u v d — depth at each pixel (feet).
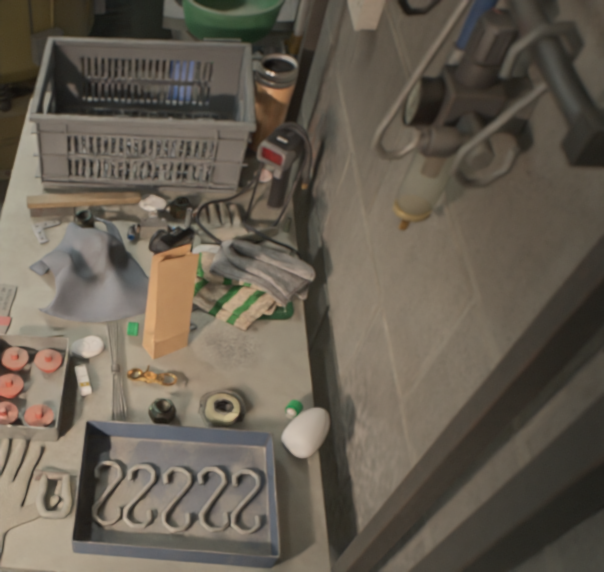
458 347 2.451
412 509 2.380
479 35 1.936
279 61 4.428
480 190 2.373
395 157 2.227
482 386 1.882
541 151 2.019
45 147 4.363
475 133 2.017
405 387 2.895
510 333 2.114
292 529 3.203
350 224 3.841
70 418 3.569
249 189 4.578
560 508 1.510
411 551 2.716
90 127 4.214
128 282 3.988
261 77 4.358
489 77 2.009
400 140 3.204
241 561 3.045
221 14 5.025
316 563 3.108
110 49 4.676
